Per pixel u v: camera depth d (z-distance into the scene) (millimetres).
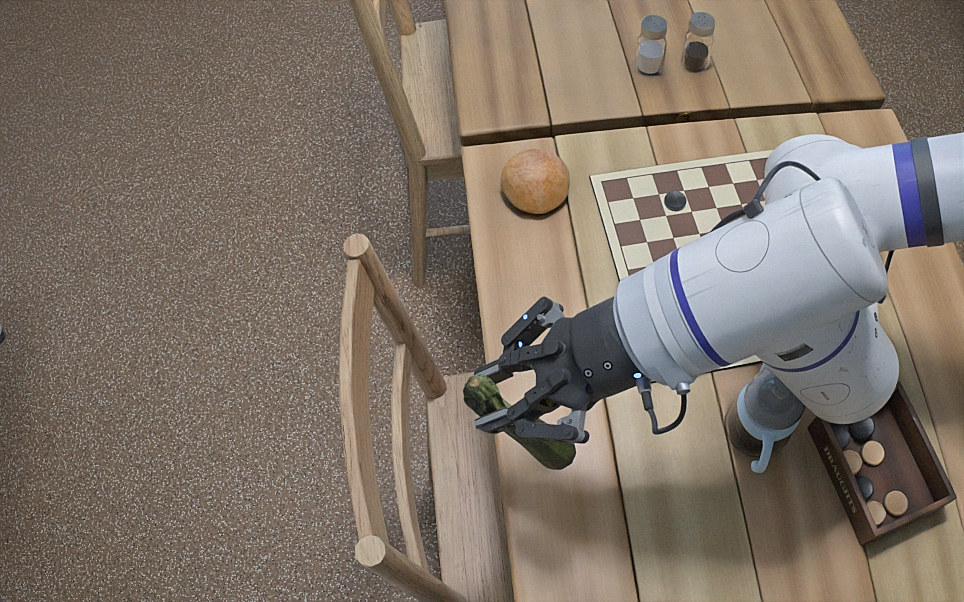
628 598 812
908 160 661
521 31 1212
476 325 1809
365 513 757
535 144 1102
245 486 1657
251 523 1618
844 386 642
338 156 2065
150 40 2355
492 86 1158
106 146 2149
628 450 890
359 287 889
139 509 1641
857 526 814
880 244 689
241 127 2139
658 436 895
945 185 639
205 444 1707
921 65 2132
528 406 694
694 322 588
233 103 2186
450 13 1241
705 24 1079
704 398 913
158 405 1757
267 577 1562
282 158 2075
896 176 663
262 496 1645
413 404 1728
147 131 2163
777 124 1099
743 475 866
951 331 931
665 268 613
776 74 1146
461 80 1168
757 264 560
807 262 540
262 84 2213
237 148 2104
